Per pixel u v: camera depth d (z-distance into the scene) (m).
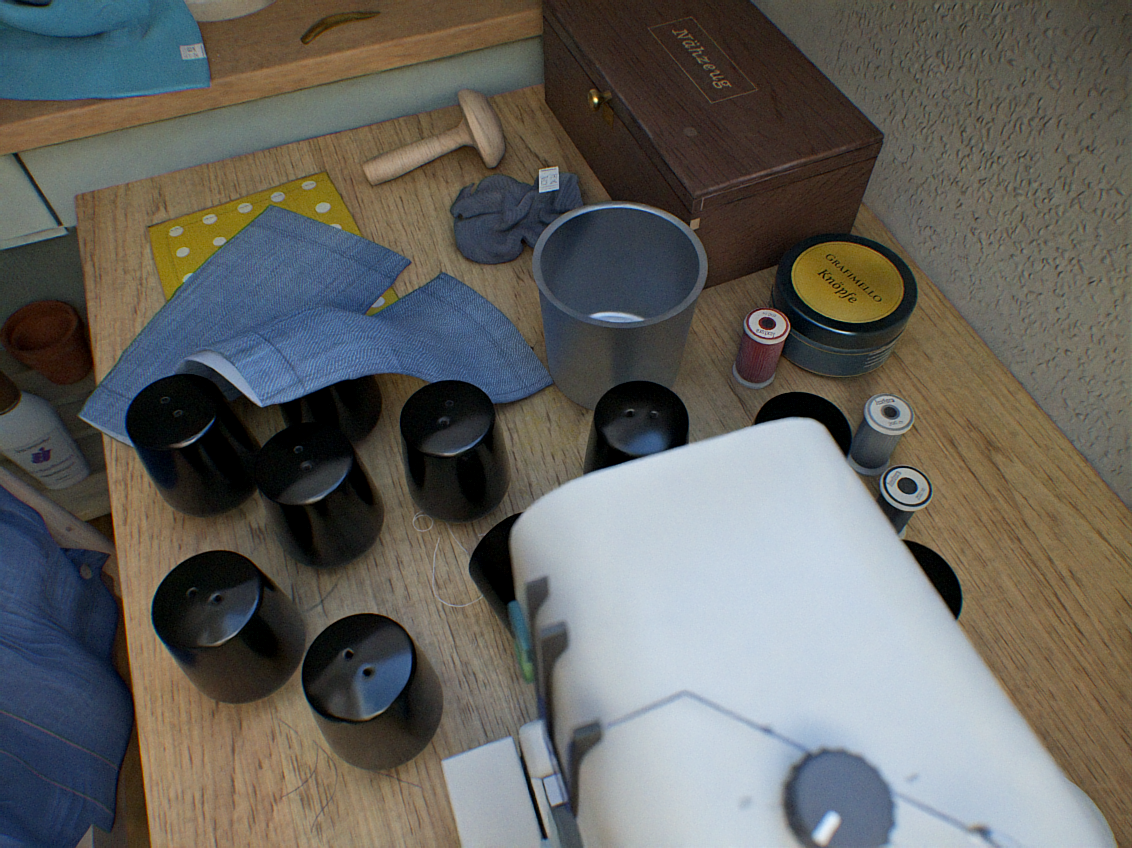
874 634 0.206
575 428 0.590
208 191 0.721
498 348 0.618
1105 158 0.520
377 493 0.512
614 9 0.693
